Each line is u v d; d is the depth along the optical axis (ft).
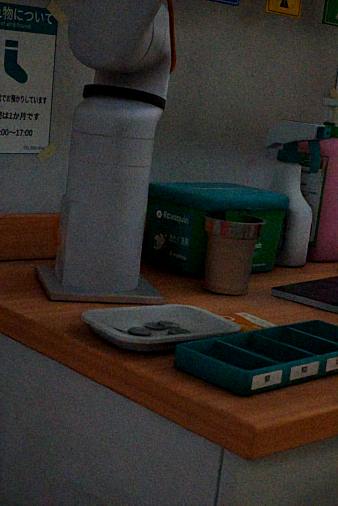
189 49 4.270
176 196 3.856
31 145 3.799
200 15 4.270
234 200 3.845
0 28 3.587
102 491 2.754
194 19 4.251
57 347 2.838
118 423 2.683
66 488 2.892
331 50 4.952
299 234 4.296
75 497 2.858
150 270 3.908
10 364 3.104
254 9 4.497
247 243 3.580
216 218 3.736
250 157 4.707
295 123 4.273
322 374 2.678
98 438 2.757
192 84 4.330
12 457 3.119
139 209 3.323
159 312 3.057
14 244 3.759
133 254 3.348
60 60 3.809
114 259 3.297
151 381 2.515
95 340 2.798
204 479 2.423
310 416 2.386
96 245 3.275
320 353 2.873
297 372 2.582
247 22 4.484
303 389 2.560
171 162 4.349
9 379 3.113
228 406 2.355
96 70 3.432
